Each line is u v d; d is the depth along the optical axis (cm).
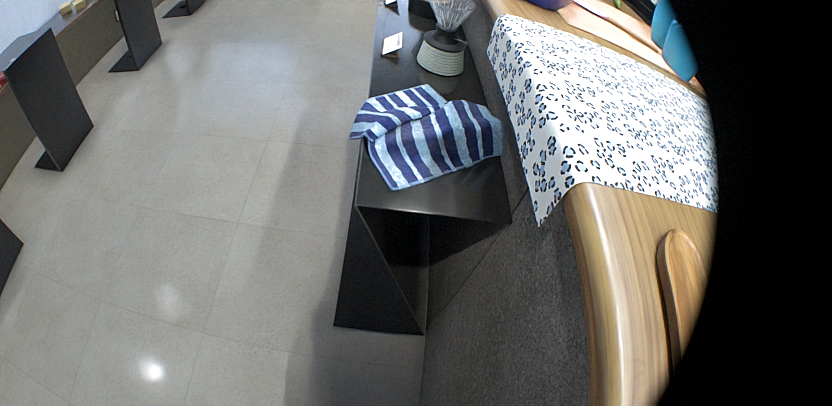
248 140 169.0
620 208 26.8
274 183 152.7
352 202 145.4
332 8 261.2
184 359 107.0
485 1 61.4
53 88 142.1
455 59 82.0
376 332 113.2
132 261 129.8
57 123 150.6
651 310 19.8
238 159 161.6
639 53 51.5
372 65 87.4
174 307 118.7
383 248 73.8
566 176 31.0
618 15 67.6
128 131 177.4
